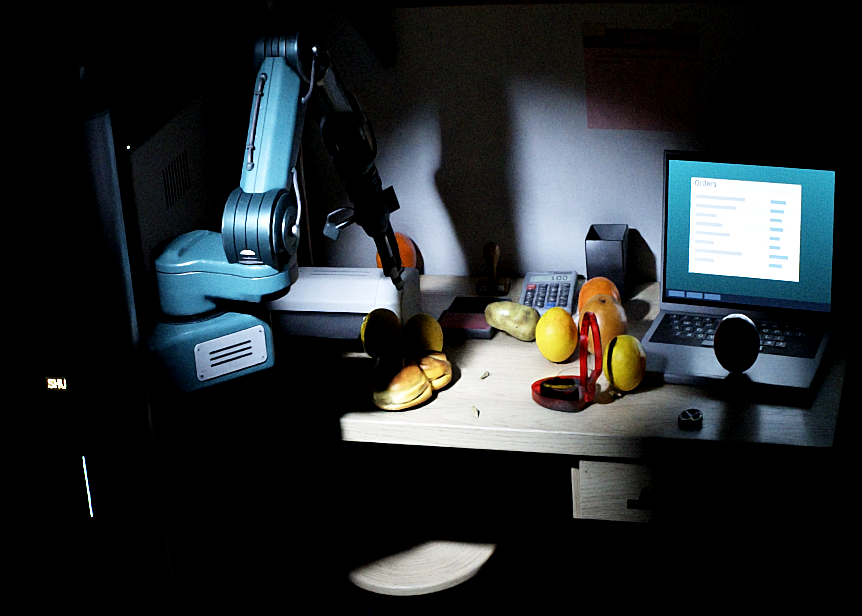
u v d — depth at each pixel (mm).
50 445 3401
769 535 3224
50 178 2670
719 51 2961
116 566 2729
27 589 3558
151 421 2681
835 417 2617
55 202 2667
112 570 2739
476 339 3071
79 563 3825
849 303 2947
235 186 3473
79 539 3461
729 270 2930
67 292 2719
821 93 2903
